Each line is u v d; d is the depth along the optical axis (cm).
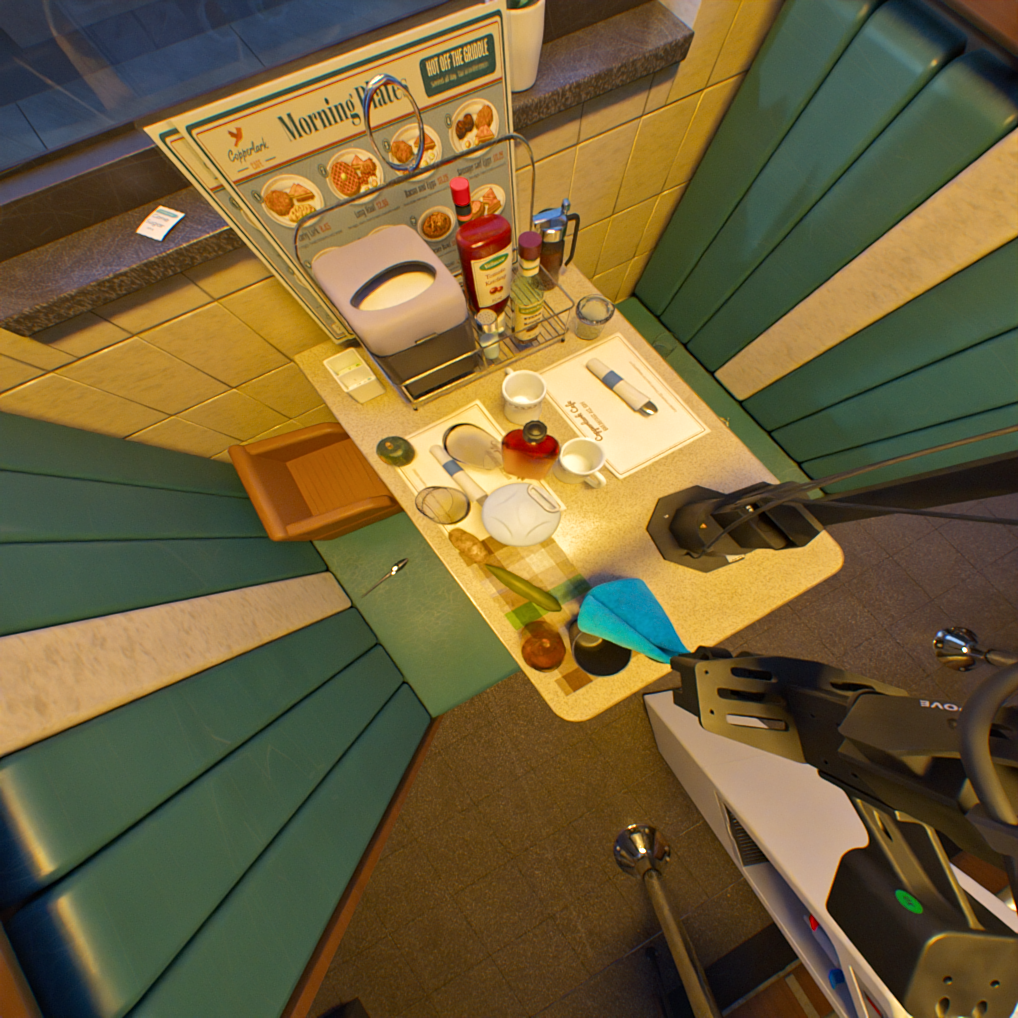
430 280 39.0
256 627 51.3
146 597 41.2
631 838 108.5
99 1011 22.4
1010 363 45.8
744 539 41.6
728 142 55.2
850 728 11.7
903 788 10.3
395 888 107.9
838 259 53.3
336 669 59.5
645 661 49.1
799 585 50.9
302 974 31.6
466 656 76.4
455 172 39.3
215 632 45.4
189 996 25.2
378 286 38.9
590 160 52.5
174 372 51.1
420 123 29.8
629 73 42.9
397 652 76.5
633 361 57.1
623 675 48.8
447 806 111.8
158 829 29.4
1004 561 125.5
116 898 25.4
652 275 82.6
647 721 116.2
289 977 30.1
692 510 46.8
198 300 43.7
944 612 122.6
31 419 43.9
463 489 51.2
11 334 37.6
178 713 36.1
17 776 25.4
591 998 103.2
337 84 29.3
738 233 62.2
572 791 112.6
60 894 23.9
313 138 31.6
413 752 61.8
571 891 107.8
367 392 53.5
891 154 43.0
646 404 53.5
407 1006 102.8
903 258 47.7
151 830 29.0
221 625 46.8
